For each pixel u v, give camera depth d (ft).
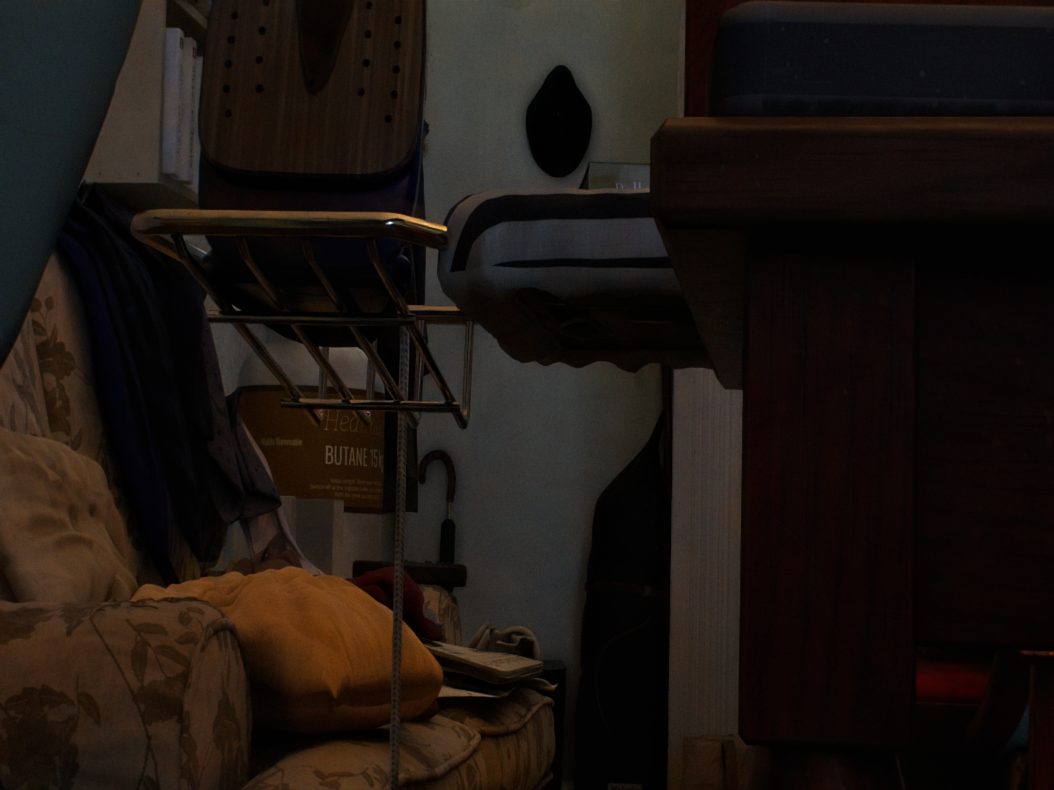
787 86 1.497
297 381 12.479
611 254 2.972
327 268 3.260
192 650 5.239
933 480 1.542
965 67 1.492
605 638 17.699
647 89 18.966
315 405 3.912
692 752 13.140
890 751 1.500
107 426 7.909
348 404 3.902
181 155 10.796
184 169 10.789
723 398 14.044
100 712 5.137
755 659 1.513
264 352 3.646
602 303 3.323
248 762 5.722
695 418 14.067
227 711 5.454
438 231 3.067
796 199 1.453
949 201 1.436
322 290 3.342
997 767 13.609
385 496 17.058
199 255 3.439
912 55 1.495
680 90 14.216
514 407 18.993
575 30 19.108
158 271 8.680
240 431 9.043
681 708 13.967
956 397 1.543
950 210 1.437
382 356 15.496
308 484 12.439
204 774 5.227
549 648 18.810
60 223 1.367
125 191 10.795
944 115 1.495
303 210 3.055
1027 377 1.535
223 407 8.898
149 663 5.175
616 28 19.047
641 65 18.988
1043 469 1.529
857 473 1.509
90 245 8.038
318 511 12.100
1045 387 1.533
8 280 1.316
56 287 7.766
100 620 5.317
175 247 3.107
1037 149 1.428
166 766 5.104
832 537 1.509
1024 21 1.494
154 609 5.388
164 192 10.786
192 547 8.108
